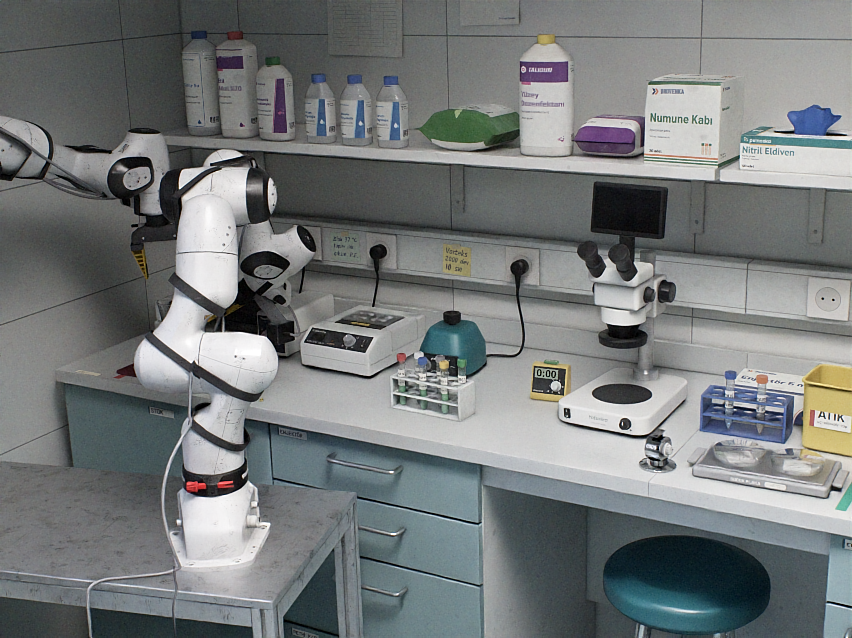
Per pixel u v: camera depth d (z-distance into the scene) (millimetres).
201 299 2199
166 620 2976
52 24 2877
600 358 2874
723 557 2530
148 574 2177
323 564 2677
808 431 2316
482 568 2485
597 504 2320
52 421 3022
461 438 2431
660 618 2382
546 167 2528
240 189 2300
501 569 2561
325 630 2724
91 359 2975
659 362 2802
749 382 2509
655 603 2391
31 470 2648
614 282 2395
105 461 2938
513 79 2820
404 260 3034
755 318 2682
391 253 3037
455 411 2562
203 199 2230
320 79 2778
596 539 2955
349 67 3029
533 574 2710
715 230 2676
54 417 3026
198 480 2247
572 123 2535
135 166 2621
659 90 2390
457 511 2462
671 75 2471
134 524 2383
